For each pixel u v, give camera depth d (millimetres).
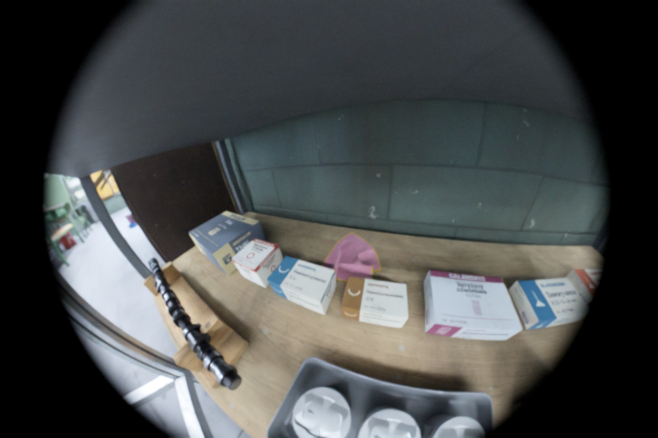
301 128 551
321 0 51
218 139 607
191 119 217
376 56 126
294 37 86
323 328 271
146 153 326
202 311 282
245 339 245
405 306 239
